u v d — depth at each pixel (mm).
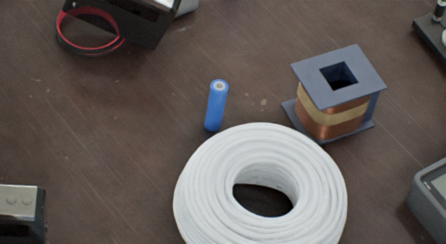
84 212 1204
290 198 1223
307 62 1271
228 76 1336
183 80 1325
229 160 1195
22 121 1265
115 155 1252
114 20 1310
